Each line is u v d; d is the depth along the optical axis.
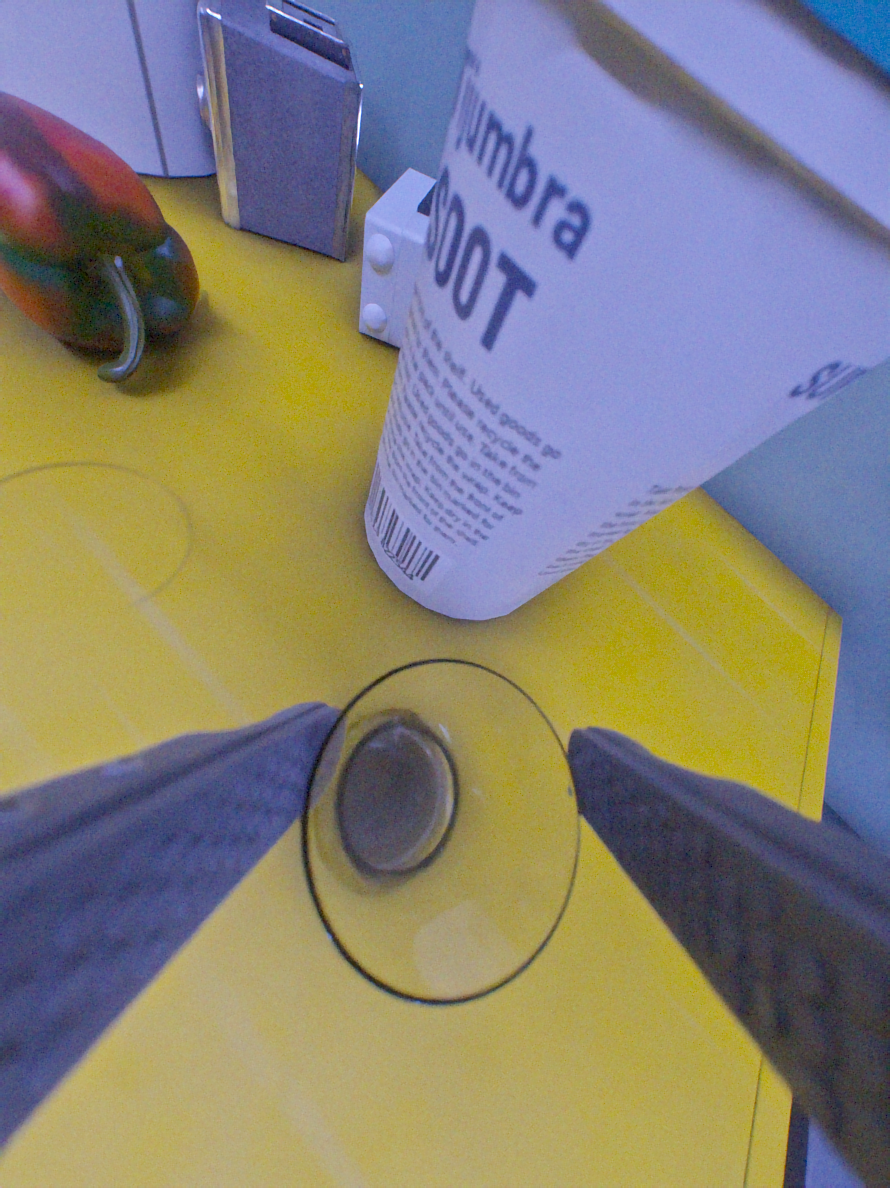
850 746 0.377
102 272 0.161
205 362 0.205
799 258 0.055
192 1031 0.104
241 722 0.139
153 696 0.134
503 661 0.188
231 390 0.203
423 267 0.097
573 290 0.067
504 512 0.114
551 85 0.056
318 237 0.277
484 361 0.086
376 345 0.263
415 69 0.304
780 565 0.322
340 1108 0.108
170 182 0.262
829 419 0.263
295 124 0.228
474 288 0.080
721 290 0.060
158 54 0.222
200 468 0.177
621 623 0.228
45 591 0.136
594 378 0.076
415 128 0.326
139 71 0.221
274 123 0.226
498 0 0.060
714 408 0.077
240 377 0.209
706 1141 0.133
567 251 0.065
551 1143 0.119
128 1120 0.095
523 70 0.059
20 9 0.192
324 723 0.079
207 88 0.211
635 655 0.221
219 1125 0.099
